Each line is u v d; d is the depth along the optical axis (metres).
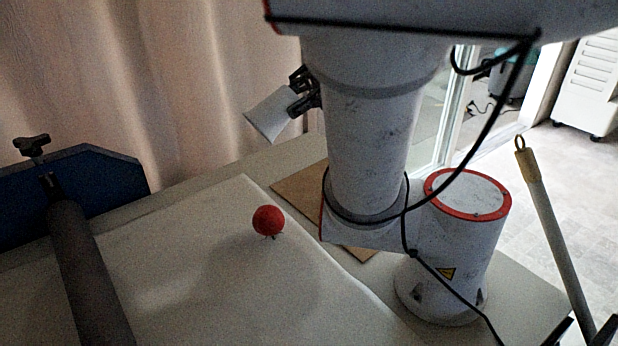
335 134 0.359
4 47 0.754
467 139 2.736
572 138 2.722
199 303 0.640
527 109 2.817
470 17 0.198
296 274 0.685
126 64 0.890
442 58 0.259
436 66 0.260
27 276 0.692
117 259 0.721
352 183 0.424
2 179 0.688
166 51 0.917
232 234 0.764
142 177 0.854
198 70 0.929
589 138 2.718
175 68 0.933
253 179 0.919
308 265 0.702
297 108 0.605
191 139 1.050
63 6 0.723
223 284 0.670
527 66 2.948
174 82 0.961
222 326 0.605
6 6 0.738
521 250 1.888
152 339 0.589
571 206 2.142
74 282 0.591
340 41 0.232
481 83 3.521
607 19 0.194
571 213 2.096
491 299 0.639
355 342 0.580
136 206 0.846
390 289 0.658
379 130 0.325
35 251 0.743
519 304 0.630
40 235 0.777
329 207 0.509
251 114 0.609
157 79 0.969
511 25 0.198
